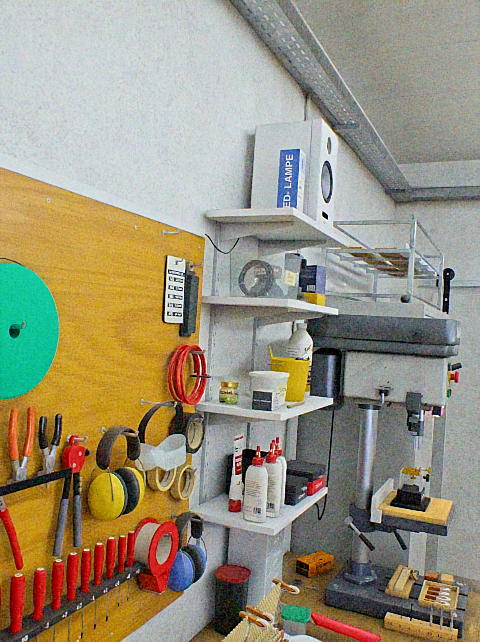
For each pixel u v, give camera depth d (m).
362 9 2.209
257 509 1.564
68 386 1.153
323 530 2.423
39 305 1.029
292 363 1.800
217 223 1.716
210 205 1.685
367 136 2.837
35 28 1.050
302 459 2.471
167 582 1.476
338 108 2.505
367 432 2.051
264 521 1.569
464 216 3.982
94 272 1.206
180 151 1.522
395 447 2.312
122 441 1.325
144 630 1.485
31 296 1.011
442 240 4.037
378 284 3.809
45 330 1.043
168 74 1.451
